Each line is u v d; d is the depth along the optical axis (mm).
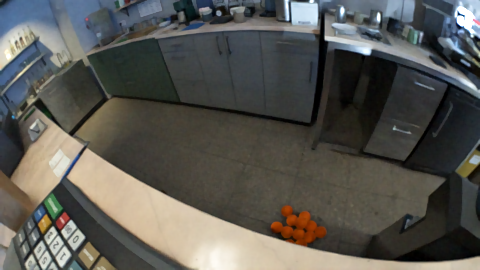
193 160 1574
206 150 1629
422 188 958
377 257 632
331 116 1673
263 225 1113
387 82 867
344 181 1205
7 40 1006
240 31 1180
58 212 204
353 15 1037
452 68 514
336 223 1017
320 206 1123
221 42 1305
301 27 982
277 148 1523
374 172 1188
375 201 1037
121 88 2385
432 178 970
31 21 1309
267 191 1277
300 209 1140
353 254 847
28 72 1610
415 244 383
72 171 323
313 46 1047
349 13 1107
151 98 2238
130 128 2055
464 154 660
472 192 214
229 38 1254
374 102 1112
